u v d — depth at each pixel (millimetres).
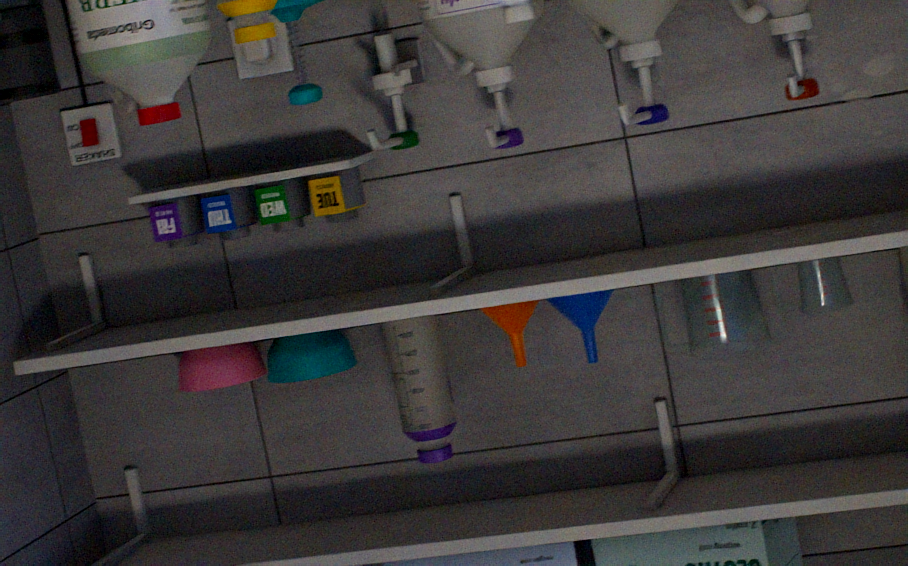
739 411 3111
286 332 3046
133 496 3371
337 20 3171
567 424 3182
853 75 2990
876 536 3089
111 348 3121
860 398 3062
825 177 3023
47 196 3340
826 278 3046
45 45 2964
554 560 3048
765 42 3013
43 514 3249
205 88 3242
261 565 3116
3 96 2948
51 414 3314
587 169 3110
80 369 3375
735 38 3023
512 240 3157
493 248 3167
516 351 3086
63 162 3323
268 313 3161
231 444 3329
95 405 3378
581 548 3094
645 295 3119
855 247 2817
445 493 3250
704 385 3118
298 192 3154
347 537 3162
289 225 3163
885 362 3044
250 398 3308
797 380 3081
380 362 3242
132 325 3318
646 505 2992
